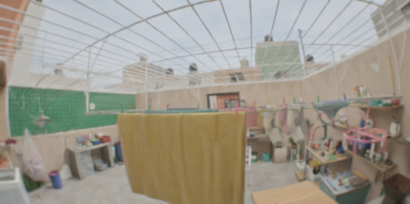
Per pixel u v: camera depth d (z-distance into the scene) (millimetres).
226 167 726
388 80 814
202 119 775
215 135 752
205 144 766
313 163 2653
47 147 1941
